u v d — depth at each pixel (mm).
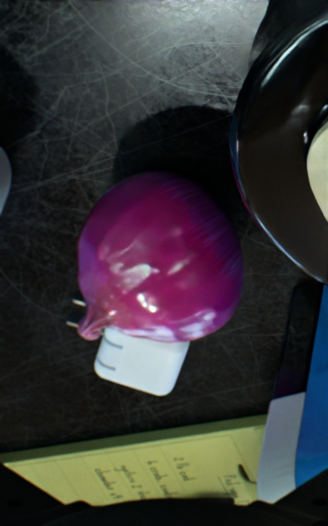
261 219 354
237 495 528
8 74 421
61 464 529
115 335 442
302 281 461
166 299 396
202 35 403
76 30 408
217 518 136
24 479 191
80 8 402
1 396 519
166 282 394
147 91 419
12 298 484
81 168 442
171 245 394
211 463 517
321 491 193
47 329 492
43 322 490
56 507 177
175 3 397
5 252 470
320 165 327
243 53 405
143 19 402
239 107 335
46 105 427
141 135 430
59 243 464
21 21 408
